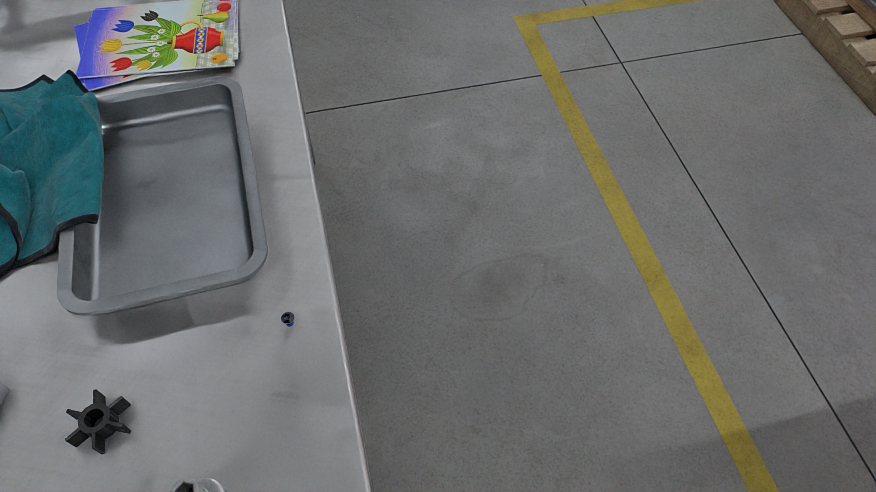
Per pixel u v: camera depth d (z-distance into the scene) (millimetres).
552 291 1510
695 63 1984
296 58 1964
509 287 1514
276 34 697
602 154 1760
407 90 1892
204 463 437
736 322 1472
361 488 430
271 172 585
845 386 1388
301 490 428
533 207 1652
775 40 2055
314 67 1942
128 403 455
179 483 381
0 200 523
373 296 1494
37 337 488
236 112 586
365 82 1908
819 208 1667
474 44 2017
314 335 493
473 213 1637
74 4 721
